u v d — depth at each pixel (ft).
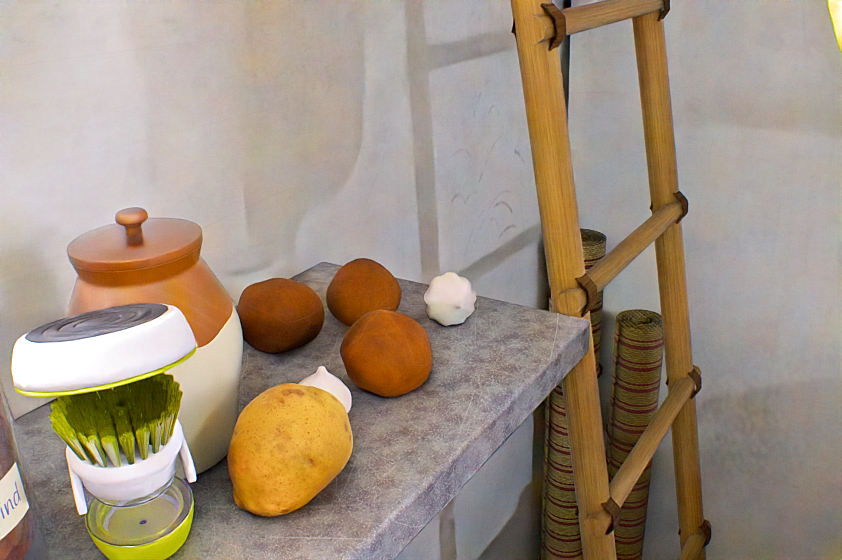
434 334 2.336
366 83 2.956
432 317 2.345
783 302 4.141
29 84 1.855
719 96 3.960
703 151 4.101
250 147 2.515
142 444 1.321
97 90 2.014
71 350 1.228
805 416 4.286
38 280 1.973
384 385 1.947
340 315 2.347
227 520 1.595
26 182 1.897
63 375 1.223
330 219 2.928
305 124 2.714
